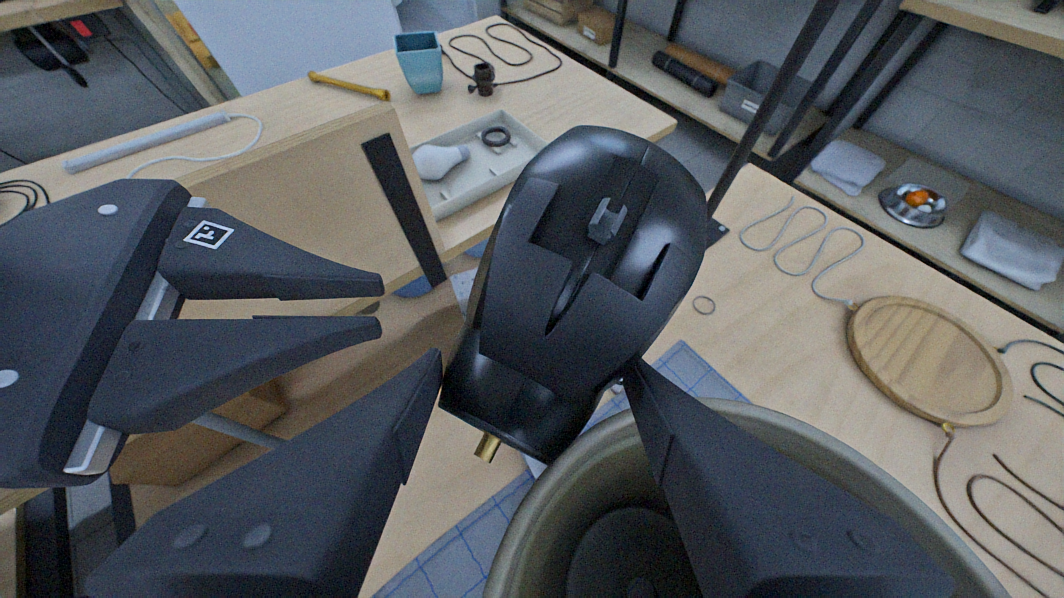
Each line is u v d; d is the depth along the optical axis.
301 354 0.156
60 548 0.814
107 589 0.061
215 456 0.876
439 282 0.565
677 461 0.097
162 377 0.128
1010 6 1.024
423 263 0.511
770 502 0.078
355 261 0.436
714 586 0.077
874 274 0.508
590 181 0.117
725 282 0.500
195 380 0.132
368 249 0.436
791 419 0.192
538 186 0.117
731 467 0.087
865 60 1.670
